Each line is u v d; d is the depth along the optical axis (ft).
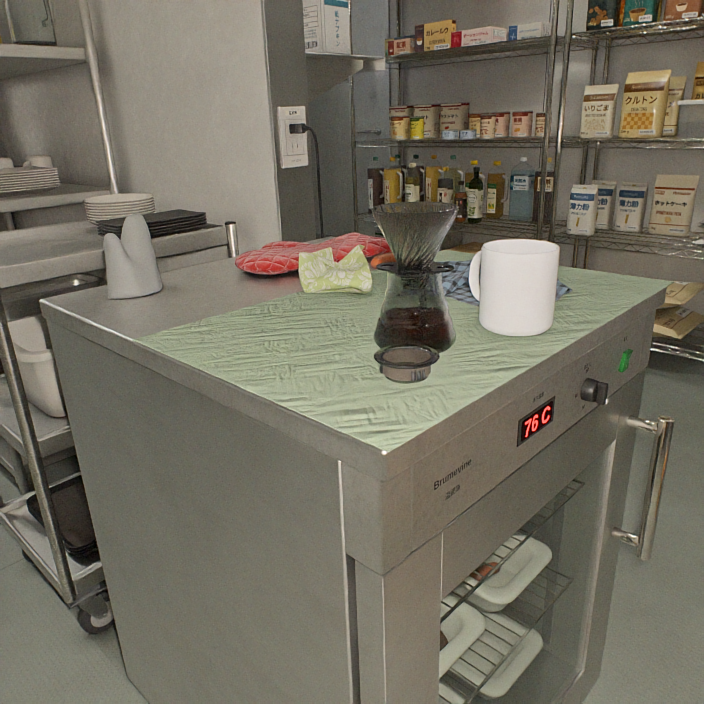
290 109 4.153
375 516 1.623
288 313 2.591
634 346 2.770
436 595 1.949
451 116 10.538
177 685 3.210
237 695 2.665
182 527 2.559
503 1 10.030
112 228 4.183
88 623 4.485
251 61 4.072
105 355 2.610
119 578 3.388
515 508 2.242
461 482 1.884
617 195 9.649
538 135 9.663
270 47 3.951
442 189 10.469
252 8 3.924
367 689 1.920
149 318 2.609
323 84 4.702
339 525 1.752
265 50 3.947
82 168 6.297
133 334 2.416
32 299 5.562
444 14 10.823
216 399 2.017
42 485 3.880
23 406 3.684
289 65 4.089
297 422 1.728
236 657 2.552
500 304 2.162
